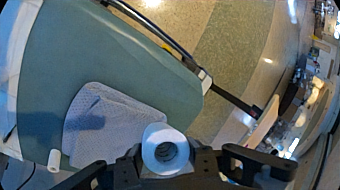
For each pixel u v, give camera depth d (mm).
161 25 905
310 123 4859
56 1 153
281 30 1885
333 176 1032
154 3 788
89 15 213
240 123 2769
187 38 1068
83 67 265
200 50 1199
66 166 363
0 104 143
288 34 2185
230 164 79
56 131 291
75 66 253
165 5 830
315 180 1666
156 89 403
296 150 4505
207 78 673
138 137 429
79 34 223
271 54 2046
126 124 377
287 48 2490
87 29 227
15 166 436
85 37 234
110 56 287
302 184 1955
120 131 386
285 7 1612
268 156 55
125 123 372
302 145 3901
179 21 951
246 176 61
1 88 136
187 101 498
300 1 1943
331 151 1833
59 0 156
